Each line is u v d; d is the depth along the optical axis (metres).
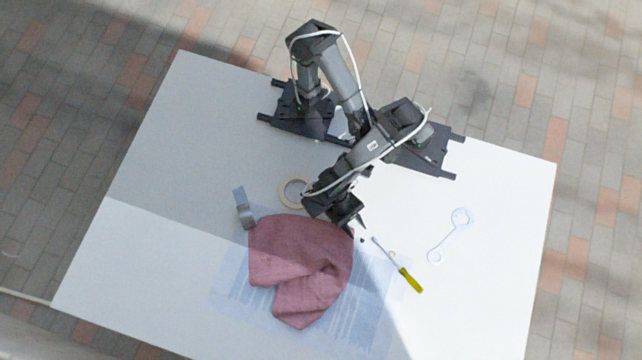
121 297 1.295
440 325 1.287
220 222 1.370
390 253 1.344
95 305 1.287
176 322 1.276
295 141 1.459
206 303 1.294
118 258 1.330
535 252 1.359
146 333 1.265
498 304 1.308
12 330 1.706
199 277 1.317
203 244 1.347
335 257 1.321
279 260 1.310
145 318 1.278
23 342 1.595
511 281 1.330
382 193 1.408
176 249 1.341
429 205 1.399
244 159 1.436
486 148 1.464
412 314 1.295
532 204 1.406
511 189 1.421
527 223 1.387
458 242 1.364
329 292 1.274
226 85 1.519
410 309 1.299
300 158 1.440
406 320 1.289
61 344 1.772
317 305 1.265
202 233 1.358
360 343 1.267
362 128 1.130
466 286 1.323
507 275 1.335
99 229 1.356
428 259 1.342
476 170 1.439
